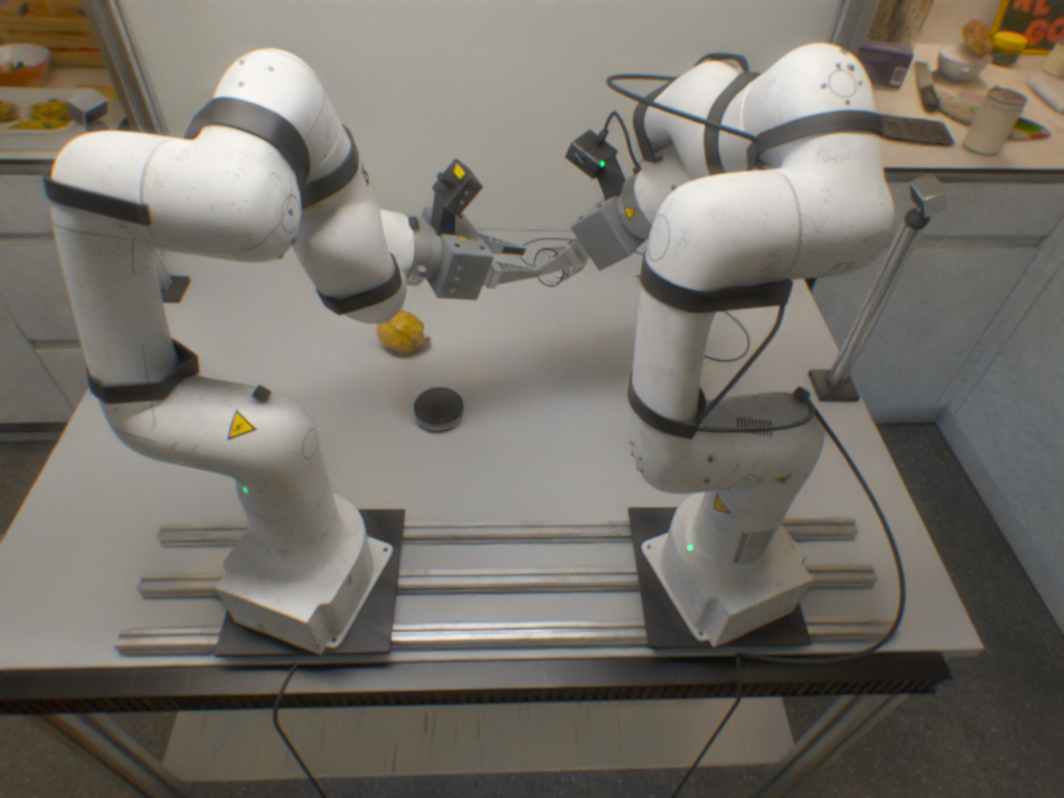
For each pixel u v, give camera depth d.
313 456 0.609
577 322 1.141
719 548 0.711
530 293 1.187
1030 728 1.529
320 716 1.260
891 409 2.086
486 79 1.112
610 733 1.263
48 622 0.757
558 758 1.230
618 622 0.765
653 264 0.499
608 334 1.124
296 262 1.218
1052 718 1.546
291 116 0.492
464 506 0.884
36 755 1.404
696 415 0.547
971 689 1.583
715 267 0.470
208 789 1.376
